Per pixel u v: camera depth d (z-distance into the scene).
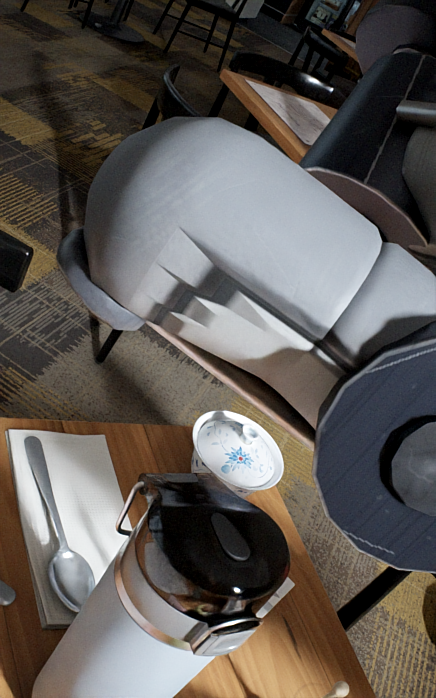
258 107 1.893
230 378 0.051
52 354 1.888
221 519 0.342
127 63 4.178
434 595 1.827
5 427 0.654
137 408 1.880
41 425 0.678
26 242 2.231
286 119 1.912
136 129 3.382
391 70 0.059
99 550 0.593
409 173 0.054
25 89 3.186
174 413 1.932
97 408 1.812
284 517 0.732
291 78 2.579
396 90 0.057
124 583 0.338
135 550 0.335
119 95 3.660
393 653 1.607
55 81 3.428
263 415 2.104
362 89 0.060
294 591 0.659
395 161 0.055
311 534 1.807
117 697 0.373
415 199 0.054
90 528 0.607
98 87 3.621
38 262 2.178
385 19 0.065
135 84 3.920
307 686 0.579
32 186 2.518
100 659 0.364
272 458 0.687
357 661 0.623
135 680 0.358
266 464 0.668
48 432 0.666
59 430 0.684
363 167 0.055
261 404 0.051
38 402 1.731
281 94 2.121
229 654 0.573
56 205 2.490
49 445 0.657
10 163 2.577
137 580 0.329
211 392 2.076
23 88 3.186
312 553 1.756
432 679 1.590
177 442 0.747
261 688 0.559
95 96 3.497
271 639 0.603
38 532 0.578
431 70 0.057
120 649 0.349
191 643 0.327
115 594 0.345
